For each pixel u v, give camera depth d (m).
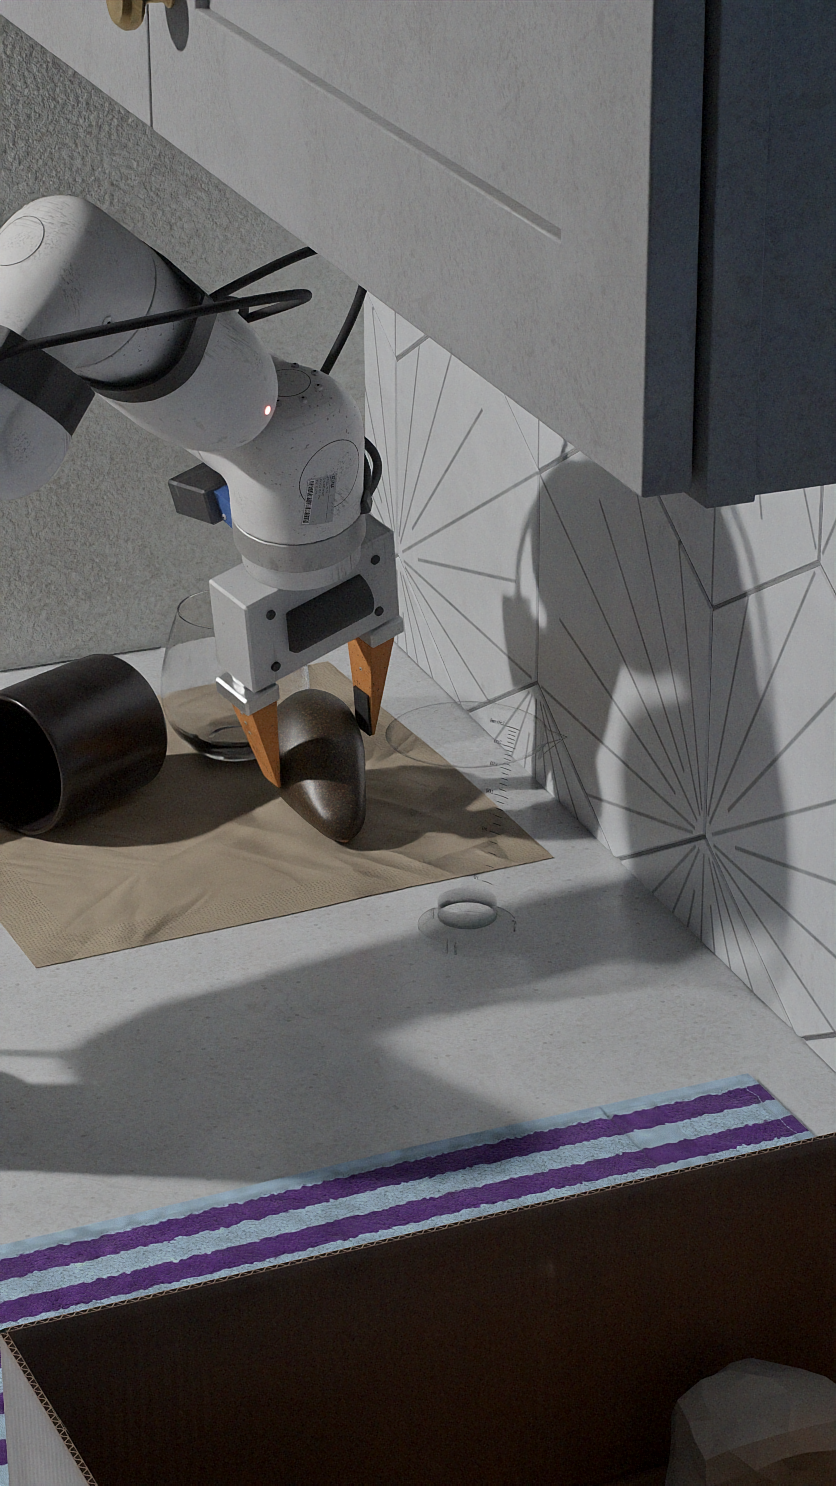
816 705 1.814
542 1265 0.928
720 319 1.168
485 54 1.275
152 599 2.393
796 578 1.813
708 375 1.176
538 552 2.144
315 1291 0.902
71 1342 0.877
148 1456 0.900
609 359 1.196
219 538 2.394
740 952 1.951
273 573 2.016
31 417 1.773
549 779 2.182
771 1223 0.955
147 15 1.640
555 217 1.237
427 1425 0.933
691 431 1.186
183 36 1.590
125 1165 1.778
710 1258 0.951
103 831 2.137
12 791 2.159
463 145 1.309
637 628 2.016
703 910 1.990
